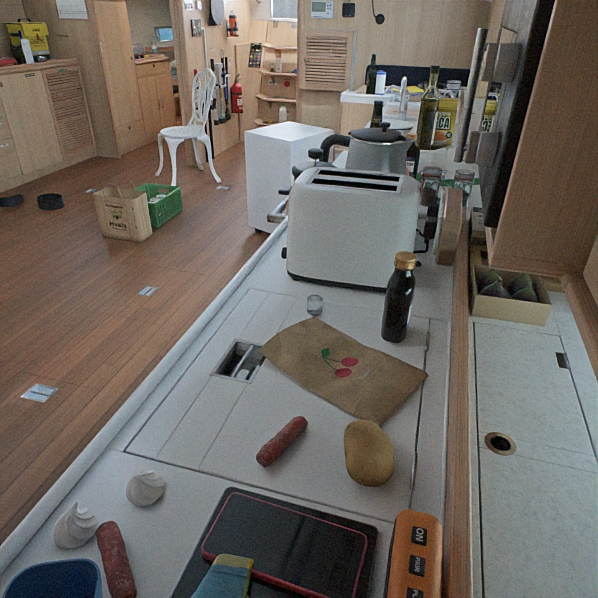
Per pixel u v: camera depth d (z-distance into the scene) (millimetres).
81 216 3570
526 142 474
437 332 780
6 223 3432
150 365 2107
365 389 638
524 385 665
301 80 3921
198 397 640
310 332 738
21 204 3761
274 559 436
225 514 474
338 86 3865
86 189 4094
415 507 504
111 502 503
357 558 438
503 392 652
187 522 485
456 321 737
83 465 525
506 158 524
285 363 681
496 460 553
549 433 590
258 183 3134
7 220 3479
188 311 2486
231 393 647
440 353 732
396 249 829
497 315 803
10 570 441
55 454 1683
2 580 433
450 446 544
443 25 3581
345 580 421
